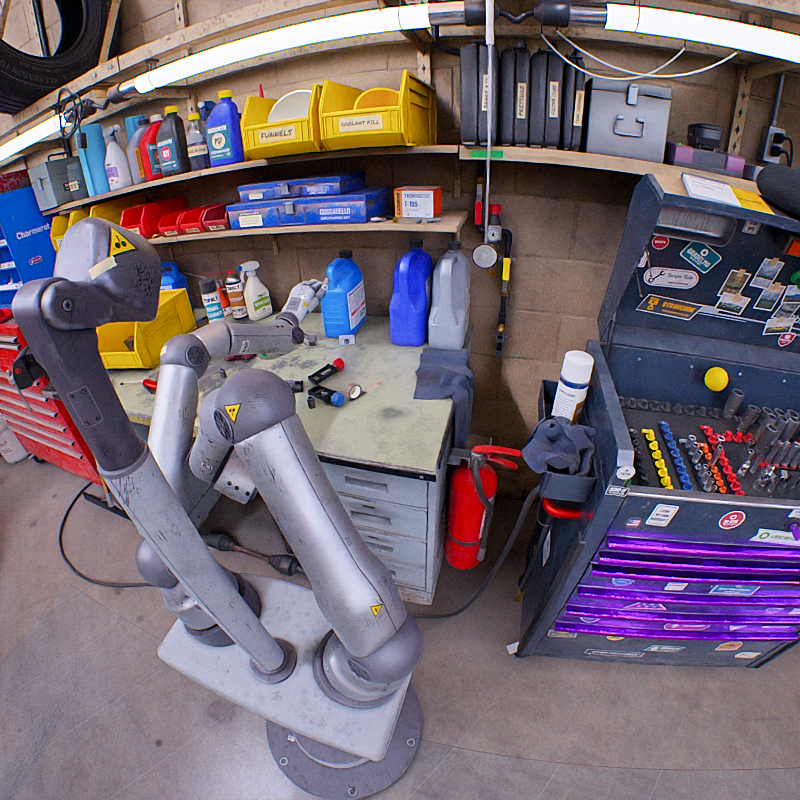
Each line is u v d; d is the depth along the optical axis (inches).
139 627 52.21
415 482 36.51
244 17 24.96
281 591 28.63
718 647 34.70
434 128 41.19
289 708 21.01
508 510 73.12
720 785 29.51
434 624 55.04
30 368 43.07
